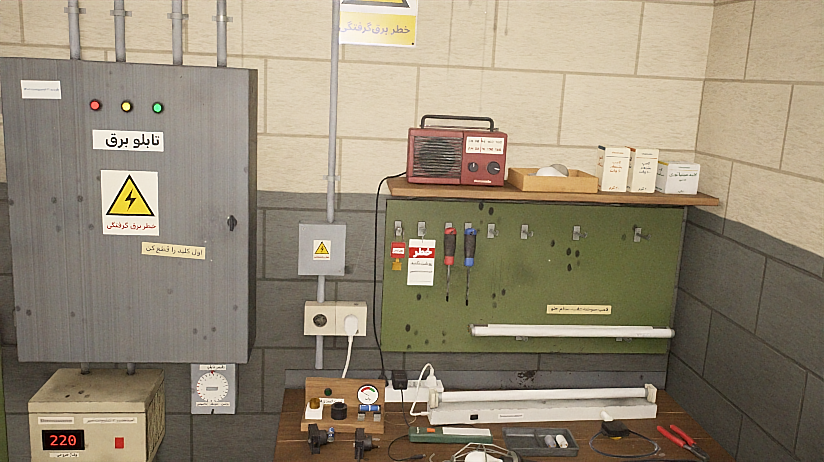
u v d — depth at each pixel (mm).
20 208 1712
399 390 2003
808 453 1532
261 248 1978
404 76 1923
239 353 1839
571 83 1972
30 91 1660
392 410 1960
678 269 2116
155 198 1739
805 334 1552
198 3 1834
